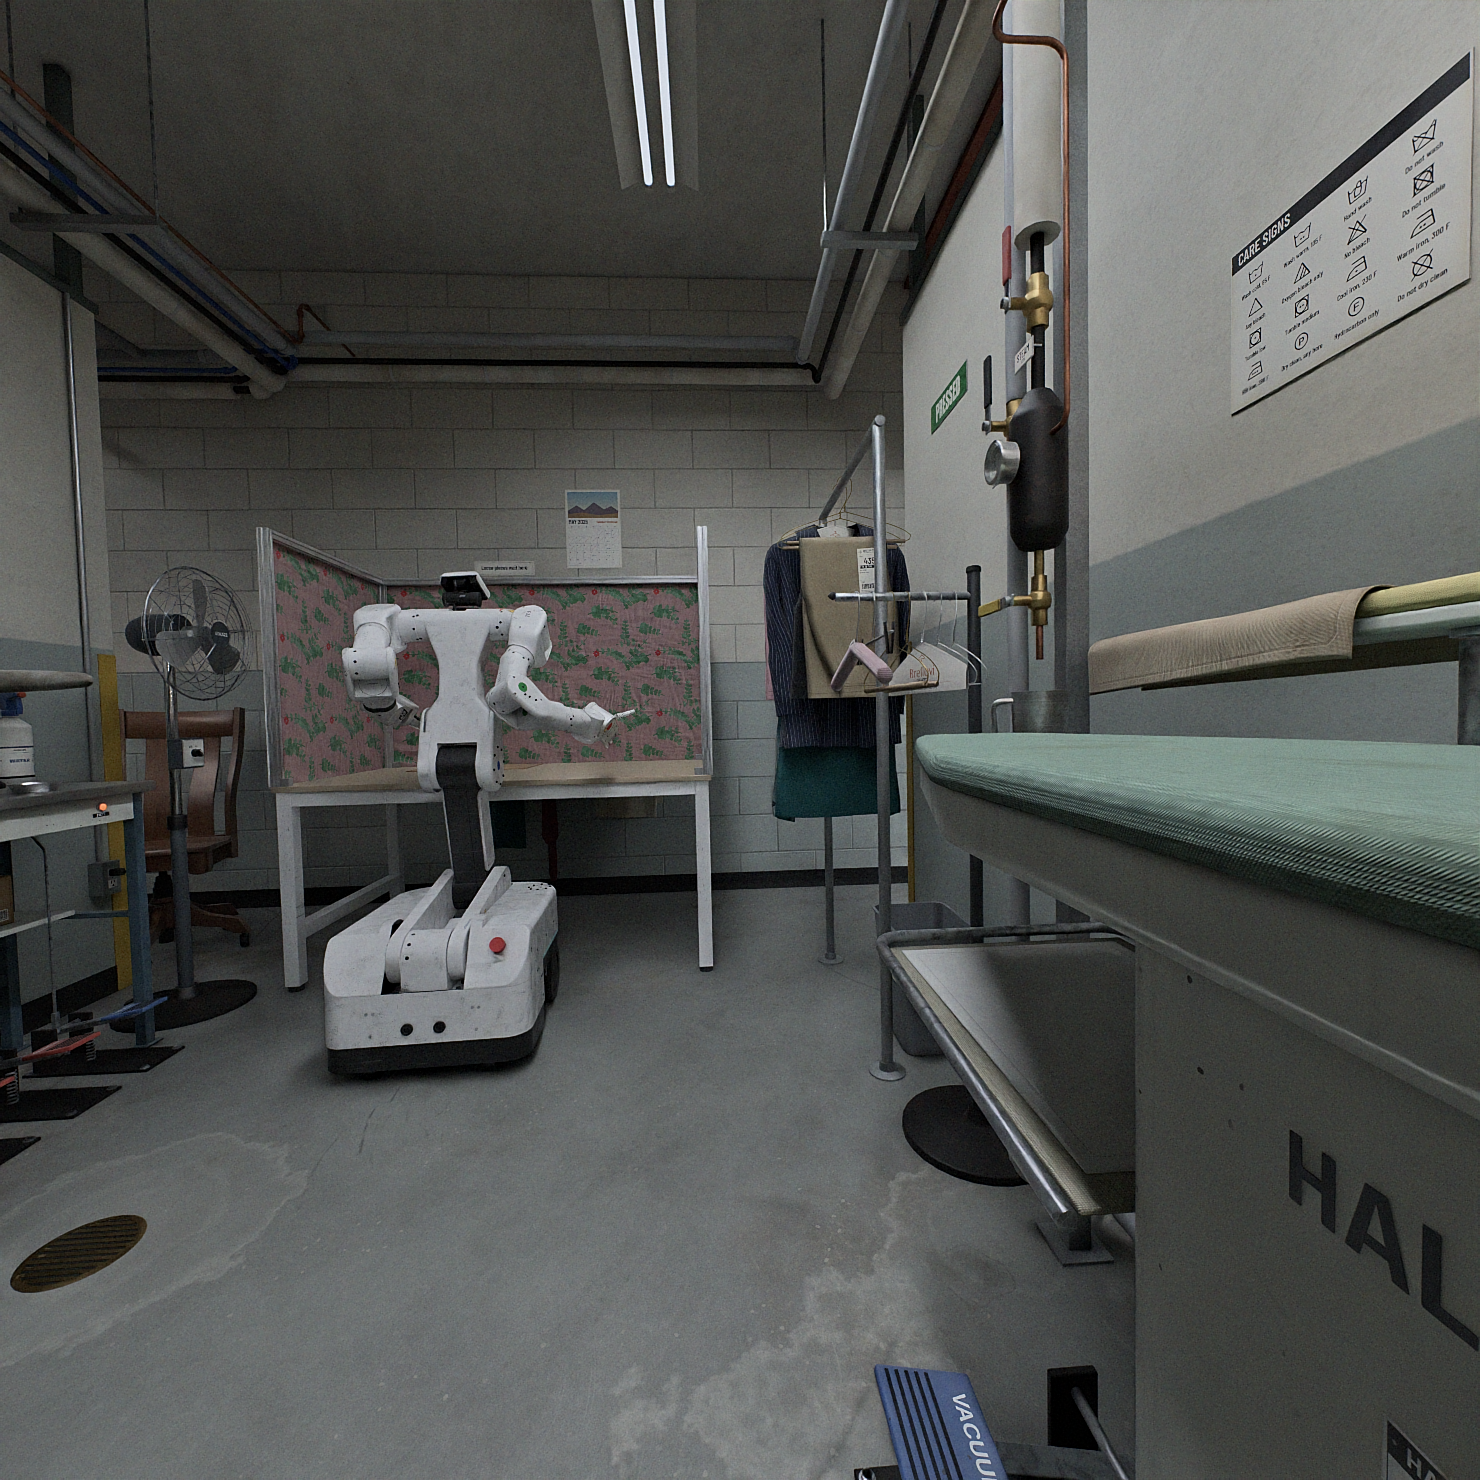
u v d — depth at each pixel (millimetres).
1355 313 781
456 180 2778
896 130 1846
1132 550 1202
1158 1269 406
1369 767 355
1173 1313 393
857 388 3507
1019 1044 645
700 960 2420
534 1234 1206
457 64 2287
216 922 2778
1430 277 700
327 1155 1439
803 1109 1568
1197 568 1045
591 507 3441
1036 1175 466
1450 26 679
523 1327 1022
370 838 3435
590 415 3427
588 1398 913
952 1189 1296
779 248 3226
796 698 2148
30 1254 1185
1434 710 710
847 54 2283
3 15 2099
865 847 3597
